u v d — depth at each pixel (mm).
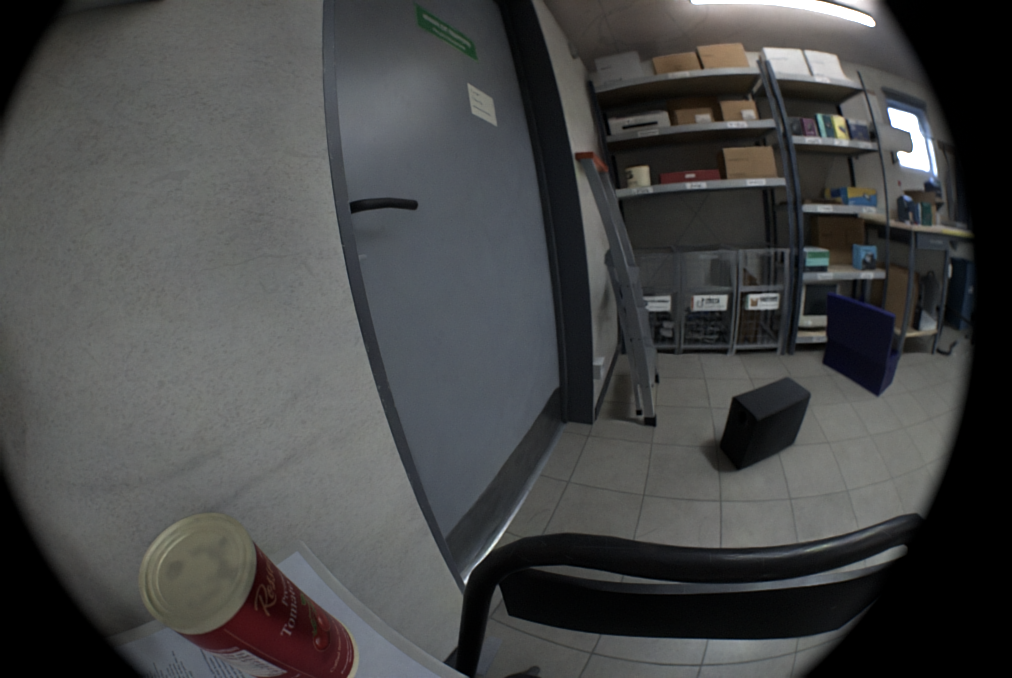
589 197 1255
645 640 305
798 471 528
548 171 1111
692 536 559
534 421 1056
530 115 1058
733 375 1271
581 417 1302
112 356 98
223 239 178
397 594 283
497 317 829
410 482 333
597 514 787
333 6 224
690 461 863
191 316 156
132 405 107
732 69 997
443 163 643
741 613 62
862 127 504
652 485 828
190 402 148
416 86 563
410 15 528
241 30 150
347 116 427
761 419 643
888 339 411
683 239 1883
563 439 1228
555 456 1131
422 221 587
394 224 526
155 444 116
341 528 241
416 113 567
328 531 228
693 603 85
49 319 51
